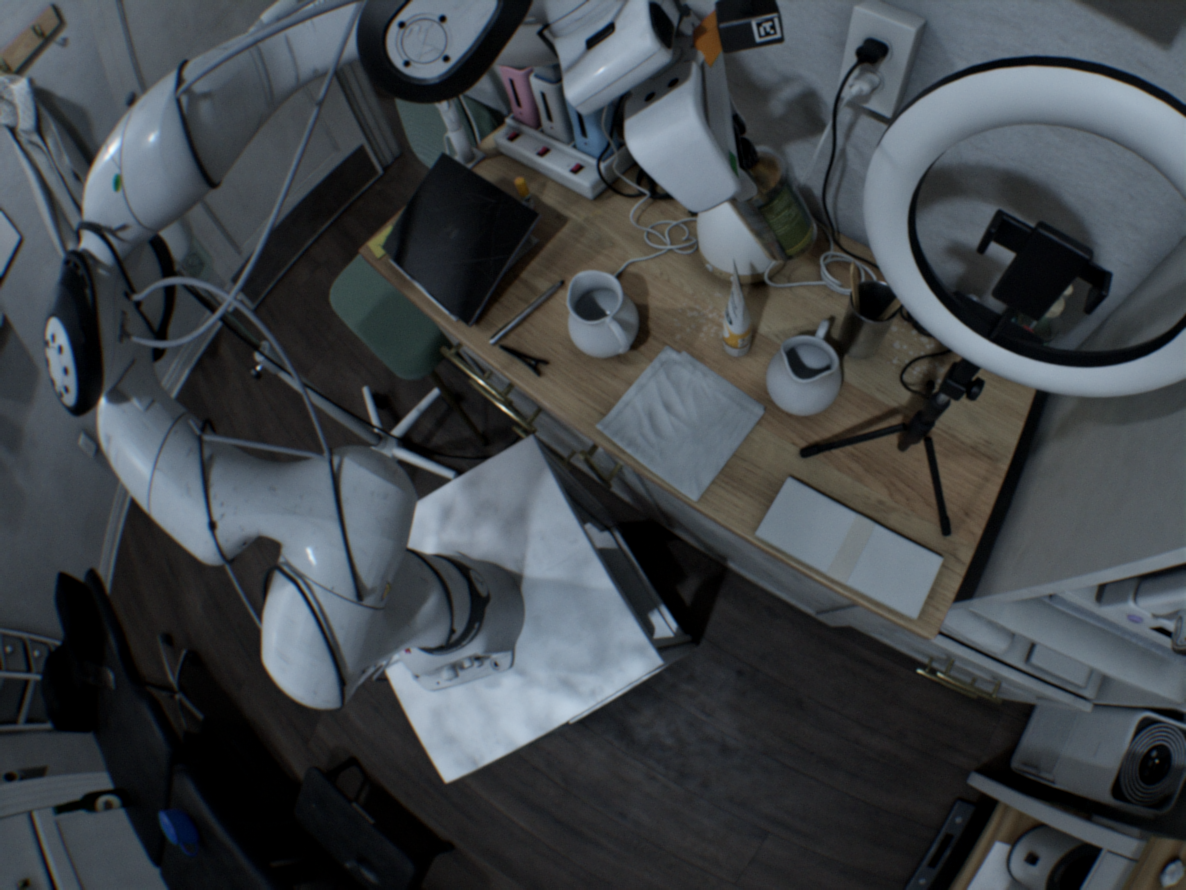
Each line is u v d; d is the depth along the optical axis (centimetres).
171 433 21.6
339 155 155.9
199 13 63.8
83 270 9.8
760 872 93.9
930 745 115.7
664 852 93.4
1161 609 35.3
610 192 79.8
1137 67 42.4
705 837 97.3
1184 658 51.3
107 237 12.1
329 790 63.1
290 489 29.9
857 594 56.4
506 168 80.0
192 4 58.1
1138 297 58.9
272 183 131.4
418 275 65.3
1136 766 79.2
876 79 53.6
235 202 117.6
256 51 20.6
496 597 58.1
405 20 20.6
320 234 163.5
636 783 102.1
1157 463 37.8
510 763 98.0
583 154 76.6
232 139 20.8
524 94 73.0
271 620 25.9
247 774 50.3
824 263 77.0
